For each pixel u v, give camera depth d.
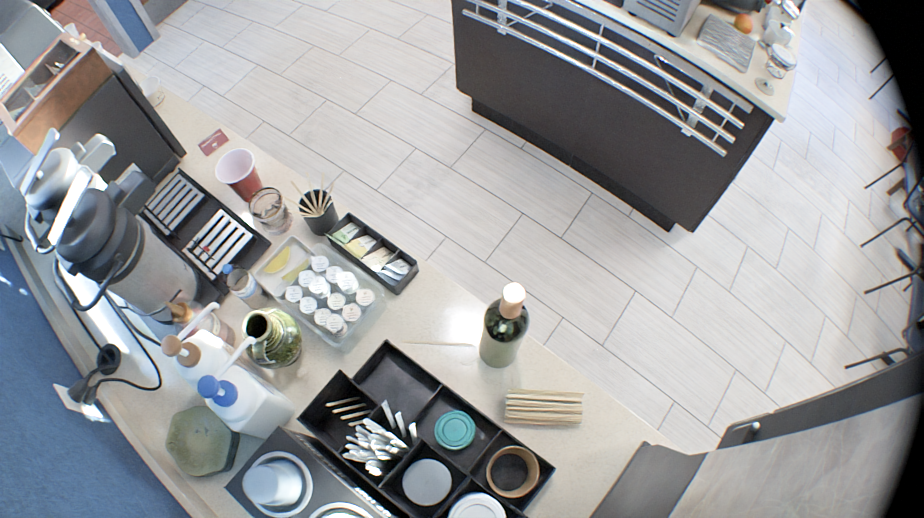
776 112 1.052
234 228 1.112
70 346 1.019
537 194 2.114
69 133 0.890
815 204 1.868
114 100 0.940
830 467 0.228
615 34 1.355
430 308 0.996
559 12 1.448
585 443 0.851
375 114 2.407
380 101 2.436
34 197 0.771
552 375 0.910
